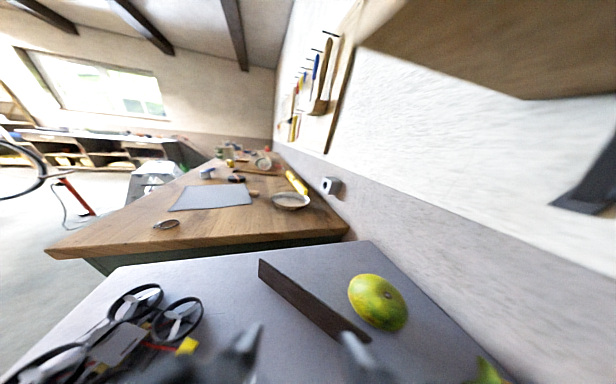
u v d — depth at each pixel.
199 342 0.170
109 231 0.343
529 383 0.160
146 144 2.435
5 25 1.831
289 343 0.177
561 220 0.144
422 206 0.265
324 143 0.627
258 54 2.217
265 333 0.184
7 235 1.107
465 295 0.209
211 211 0.471
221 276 0.249
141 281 0.228
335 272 0.280
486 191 0.192
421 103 0.270
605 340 0.125
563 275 0.142
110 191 1.939
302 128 0.951
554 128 0.148
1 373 0.532
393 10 0.072
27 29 1.881
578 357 0.135
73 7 1.651
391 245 0.327
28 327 0.651
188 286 0.228
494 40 0.083
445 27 0.078
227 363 0.059
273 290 0.236
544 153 0.153
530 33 0.076
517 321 0.167
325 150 0.634
